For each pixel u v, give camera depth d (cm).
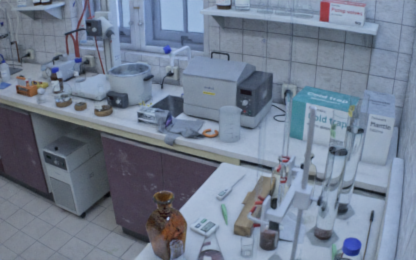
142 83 226.6
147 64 239.6
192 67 206.8
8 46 333.0
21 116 257.5
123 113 220.7
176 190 212.4
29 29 309.1
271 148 183.0
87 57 283.5
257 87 191.7
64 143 261.4
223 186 156.2
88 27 223.6
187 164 200.8
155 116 200.5
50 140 275.6
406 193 100.1
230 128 184.9
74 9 282.1
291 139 190.6
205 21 239.5
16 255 235.2
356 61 199.4
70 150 252.6
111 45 245.1
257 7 213.1
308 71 215.0
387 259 86.2
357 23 172.9
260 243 123.5
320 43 205.0
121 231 263.3
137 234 254.9
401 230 90.1
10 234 253.8
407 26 178.3
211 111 206.4
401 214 99.4
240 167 168.7
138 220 239.6
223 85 196.6
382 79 196.3
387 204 106.1
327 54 205.7
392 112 160.6
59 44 298.2
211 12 203.5
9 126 271.4
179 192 211.9
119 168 227.3
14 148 280.3
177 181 209.1
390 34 184.4
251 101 193.0
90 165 270.0
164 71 260.9
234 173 164.6
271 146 184.7
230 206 144.5
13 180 313.3
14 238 250.3
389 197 108.9
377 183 154.3
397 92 194.8
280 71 223.0
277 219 73.2
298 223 82.0
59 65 265.2
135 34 268.0
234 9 208.0
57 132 281.0
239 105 197.1
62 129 285.4
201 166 197.0
